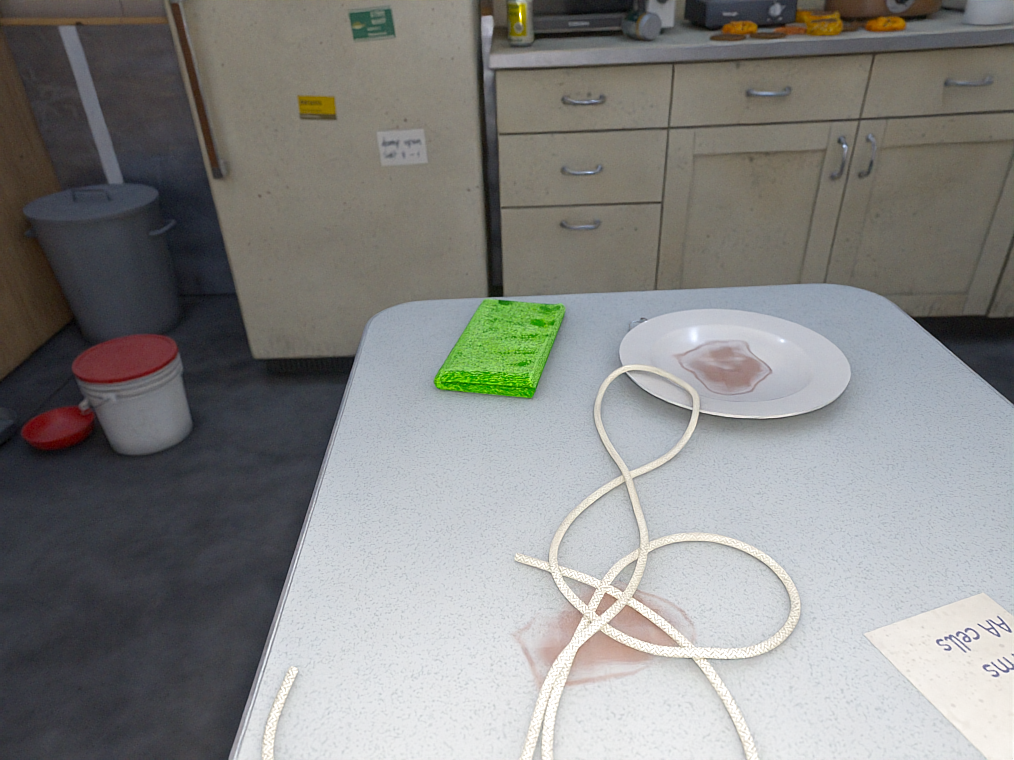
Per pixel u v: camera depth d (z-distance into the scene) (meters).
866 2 2.035
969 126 1.985
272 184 1.933
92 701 1.331
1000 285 2.219
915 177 2.060
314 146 1.883
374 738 0.436
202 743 1.252
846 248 2.156
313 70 1.792
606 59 1.868
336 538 0.583
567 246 2.150
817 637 0.488
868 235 2.145
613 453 0.654
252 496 1.804
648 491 0.620
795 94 1.939
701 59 1.871
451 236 2.005
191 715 1.297
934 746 0.423
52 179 2.615
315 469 1.889
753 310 0.911
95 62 2.453
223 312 2.731
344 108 1.836
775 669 0.468
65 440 1.965
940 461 0.644
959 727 0.432
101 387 1.843
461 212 1.970
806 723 0.436
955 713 0.439
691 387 0.714
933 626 0.493
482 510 0.606
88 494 1.835
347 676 0.473
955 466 0.637
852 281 2.218
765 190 2.076
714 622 0.501
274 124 1.856
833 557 0.549
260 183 1.931
